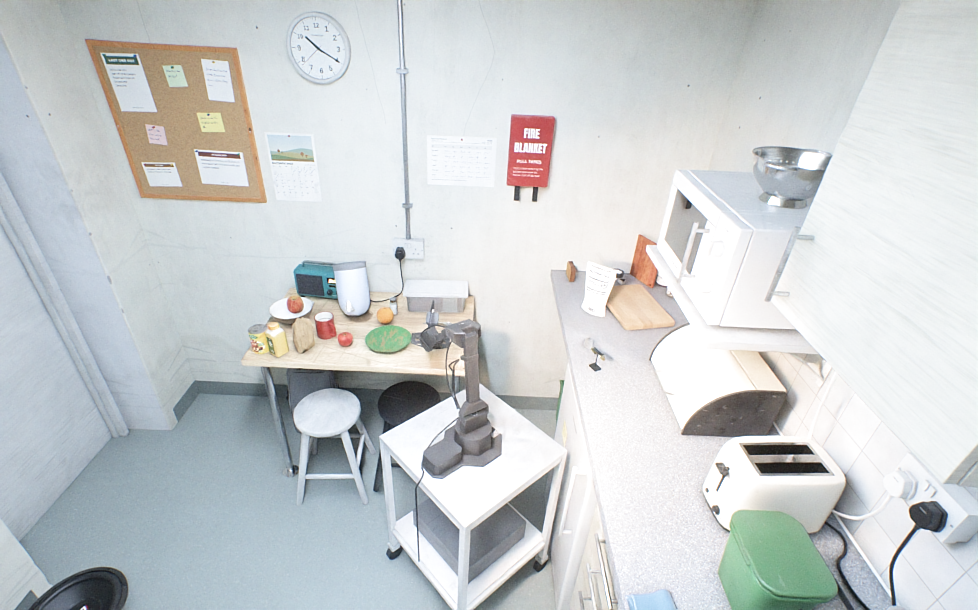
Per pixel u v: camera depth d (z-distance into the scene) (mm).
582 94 1996
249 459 2540
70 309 2276
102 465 2479
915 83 773
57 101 1891
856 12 1328
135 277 2346
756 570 974
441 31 1891
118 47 1947
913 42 782
